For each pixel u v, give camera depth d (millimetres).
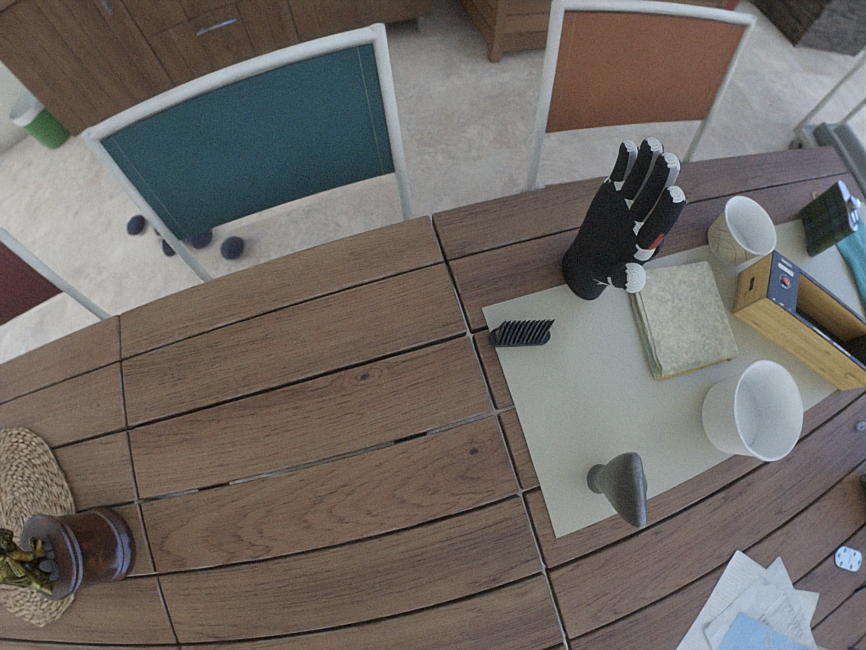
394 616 386
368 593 388
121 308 1276
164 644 364
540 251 498
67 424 433
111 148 484
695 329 452
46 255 1351
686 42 596
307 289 486
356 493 420
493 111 1502
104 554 339
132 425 438
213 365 459
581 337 465
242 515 410
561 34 565
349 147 653
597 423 437
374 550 402
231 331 471
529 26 1430
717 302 462
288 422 441
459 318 475
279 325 473
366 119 613
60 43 977
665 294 464
